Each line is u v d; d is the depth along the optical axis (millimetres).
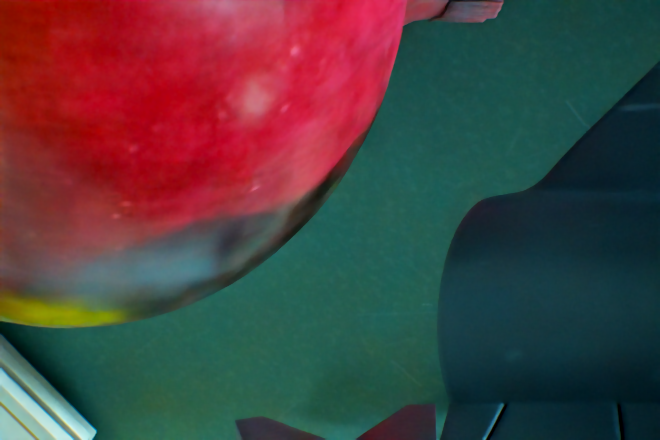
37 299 170
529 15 218
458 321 139
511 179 235
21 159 154
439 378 265
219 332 275
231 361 278
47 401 294
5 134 153
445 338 140
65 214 159
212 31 152
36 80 151
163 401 290
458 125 233
